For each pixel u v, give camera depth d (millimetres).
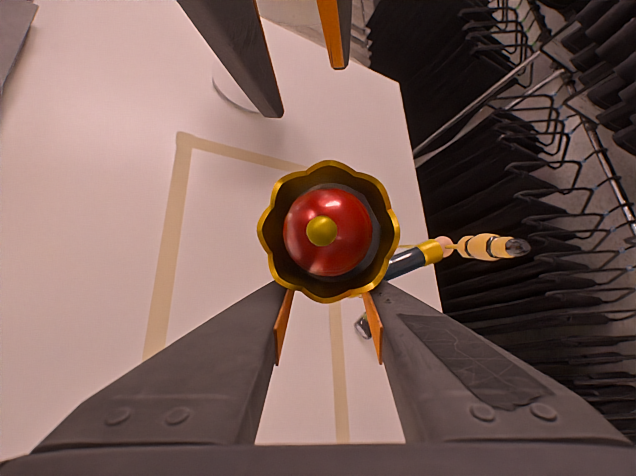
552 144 1462
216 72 807
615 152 1252
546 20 1573
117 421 63
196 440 60
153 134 682
